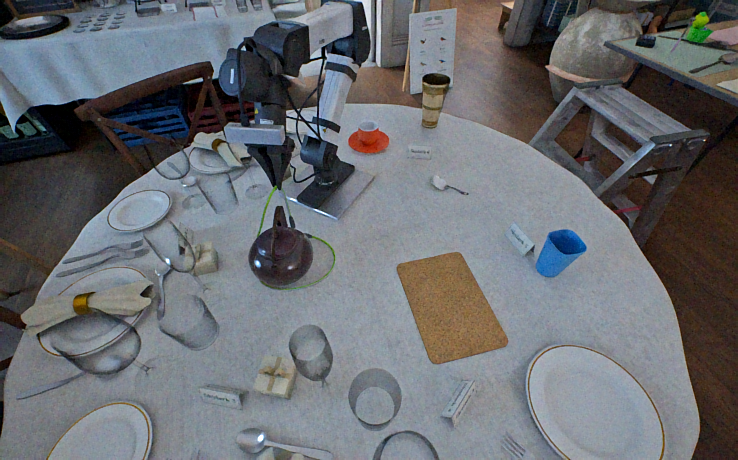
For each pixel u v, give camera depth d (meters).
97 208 1.962
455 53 3.417
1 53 1.712
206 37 1.946
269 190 0.906
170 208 0.865
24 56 1.741
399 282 0.703
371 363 0.591
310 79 3.068
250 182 0.929
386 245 0.770
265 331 0.634
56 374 0.587
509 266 0.725
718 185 2.007
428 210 0.844
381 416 0.534
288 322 0.646
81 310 0.622
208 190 0.910
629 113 1.155
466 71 3.127
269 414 0.539
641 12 3.187
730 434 1.151
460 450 0.502
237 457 0.501
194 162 0.971
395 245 0.770
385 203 0.864
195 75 1.185
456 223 0.813
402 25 2.990
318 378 0.575
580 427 0.515
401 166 0.966
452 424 0.525
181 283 0.709
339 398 0.553
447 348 0.602
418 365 0.587
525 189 0.891
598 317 0.642
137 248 0.777
